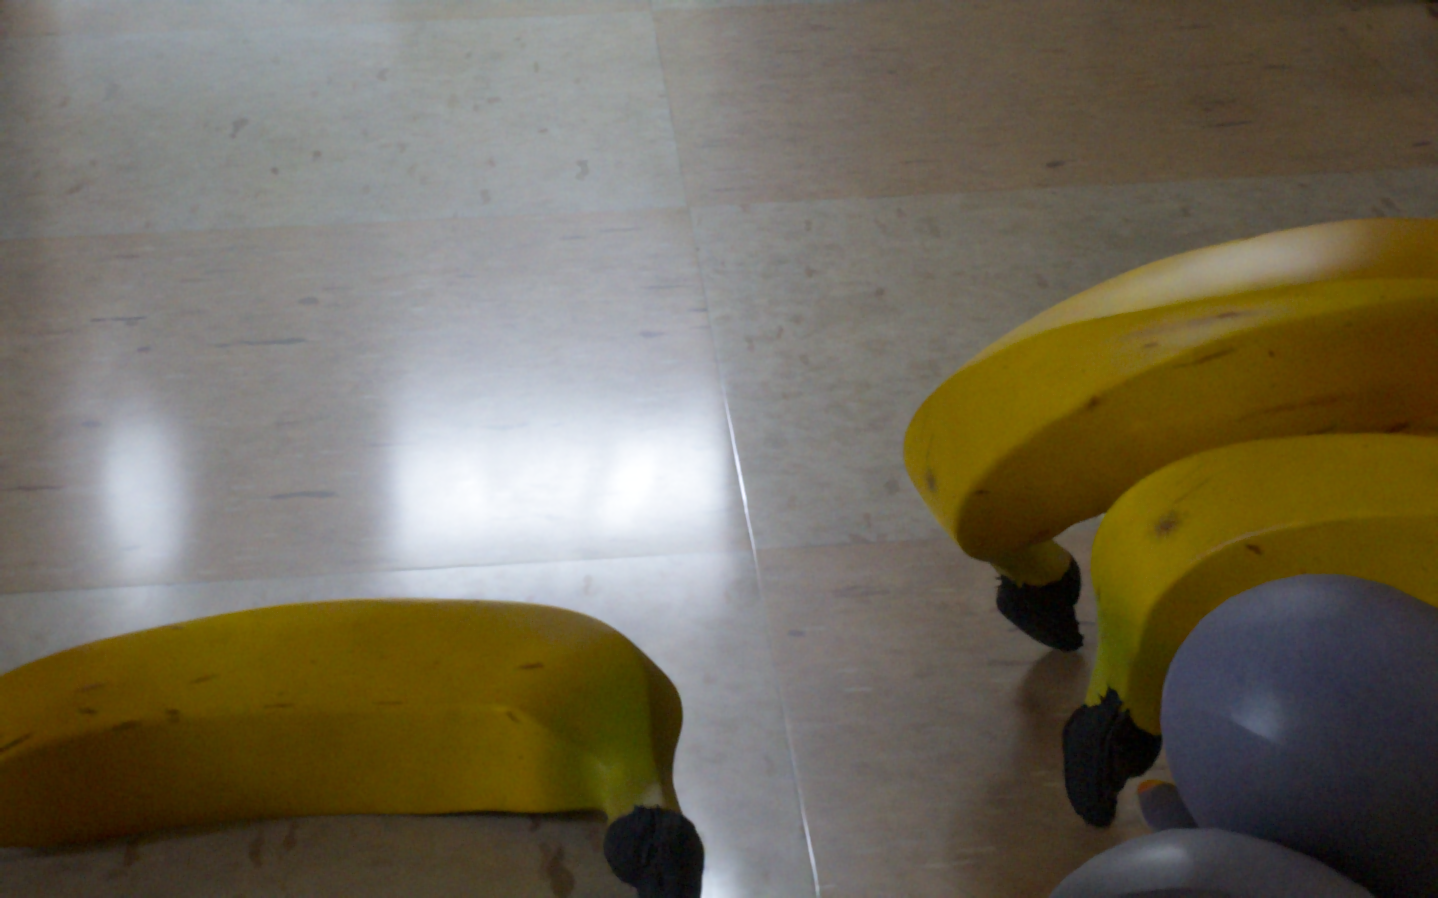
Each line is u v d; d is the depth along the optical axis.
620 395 0.855
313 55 1.253
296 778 0.614
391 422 0.840
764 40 1.256
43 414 0.855
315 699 0.604
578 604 0.719
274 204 1.047
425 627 0.616
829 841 0.606
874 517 0.765
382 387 0.868
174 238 1.012
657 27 1.284
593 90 1.185
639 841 0.576
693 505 0.776
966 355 0.879
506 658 0.606
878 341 0.893
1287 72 1.177
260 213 1.038
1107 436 0.593
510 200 1.044
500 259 0.980
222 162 1.101
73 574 0.746
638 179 1.064
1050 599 0.674
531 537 0.759
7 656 0.702
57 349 0.908
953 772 0.632
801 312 0.920
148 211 1.044
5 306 0.948
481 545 0.755
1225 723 0.507
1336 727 0.496
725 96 1.170
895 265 0.962
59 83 1.219
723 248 0.984
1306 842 0.501
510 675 0.603
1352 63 1.187
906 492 0.780
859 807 0.619
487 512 0.776
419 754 0.608
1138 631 0.580
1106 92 1.158
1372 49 1.207
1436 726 0.494
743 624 0.706
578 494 0.786
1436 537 0.544
